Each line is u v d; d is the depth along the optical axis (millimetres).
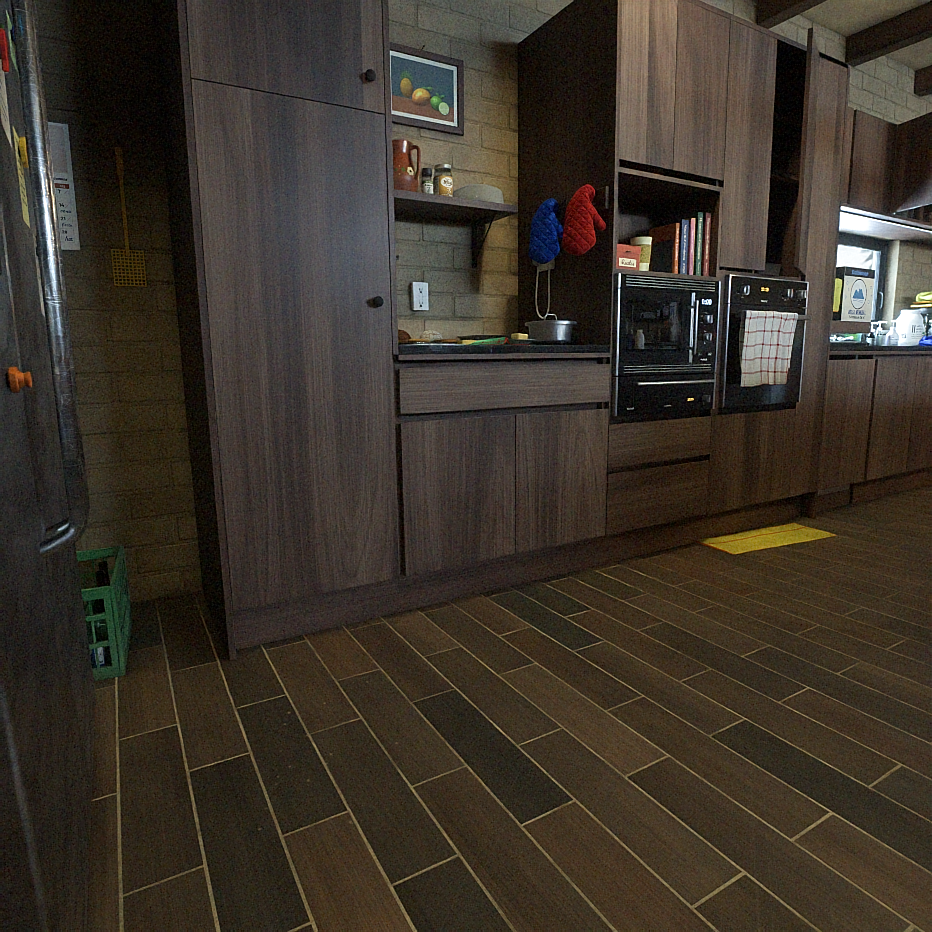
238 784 1265
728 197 2572
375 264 1847
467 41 2555
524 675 1693
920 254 4631
